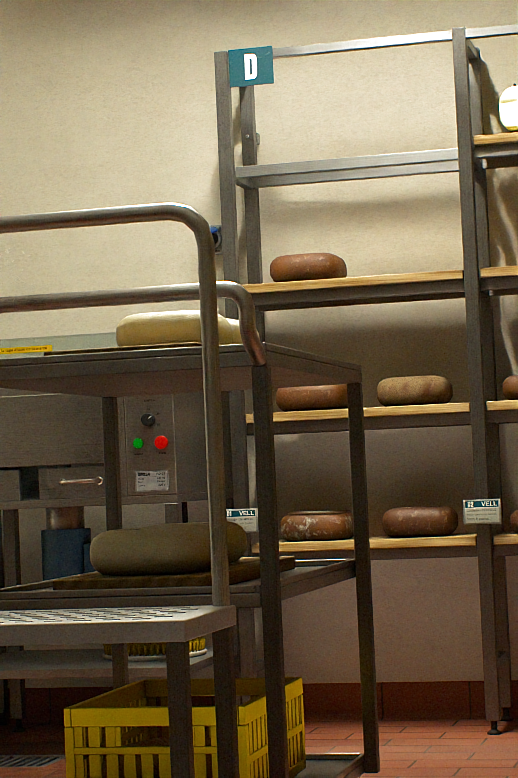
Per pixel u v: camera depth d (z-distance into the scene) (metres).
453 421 4.849
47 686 5.398
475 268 4.810
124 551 2.934
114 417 3.583
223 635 2.590
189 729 2.382
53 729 5.243
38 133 5.461
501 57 5.133
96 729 3.006
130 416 4.638
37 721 5.391
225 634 2.590
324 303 5.128
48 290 5.437
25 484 4.765
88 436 4.664
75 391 3.321
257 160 5.294
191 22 5.356
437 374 5.148
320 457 5.221
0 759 4.752
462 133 4.830
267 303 4.982
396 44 4.883
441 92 5.171
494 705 4.761
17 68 5.484
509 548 4.802
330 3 5.257
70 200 5.429
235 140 5.312
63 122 5.443
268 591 2.771
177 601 2.805
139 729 3.362
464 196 4.823
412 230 5.178
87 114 5.425
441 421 4.856
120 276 5.384
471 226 4.816
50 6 5.465
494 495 5.033
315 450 5.225
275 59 5.291
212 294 2.615
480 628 5.095
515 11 5.127
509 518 5.086
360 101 5.226
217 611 2.524
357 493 3.459
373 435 5.186
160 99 5.372
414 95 5.189
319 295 4.947
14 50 5.488
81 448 4.667
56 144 5.446
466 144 4.826
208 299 2.612
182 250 5.340
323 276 4.963
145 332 3.120
